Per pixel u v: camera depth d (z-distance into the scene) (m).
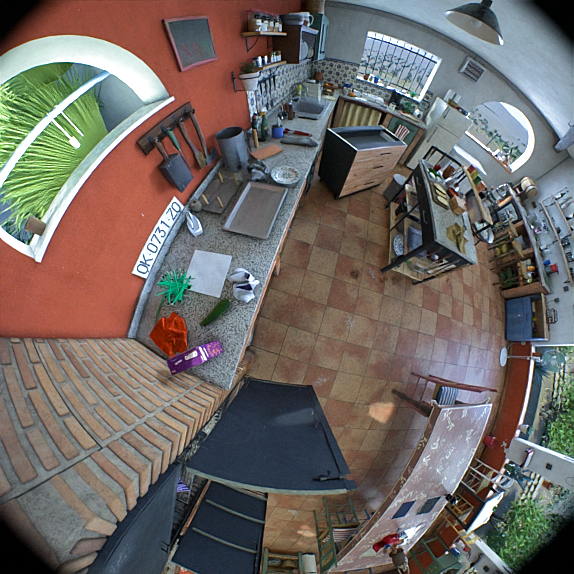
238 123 0.937
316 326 1.609
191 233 0.855
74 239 0.303
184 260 0.810
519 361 1.073
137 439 0.194
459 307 1.638
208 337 0.708
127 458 0.134
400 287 1.716
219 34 0.280
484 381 1.294
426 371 1.438
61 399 0.126
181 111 0.474
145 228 0.636
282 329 1.601
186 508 0.370
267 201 0.907
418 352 1.507
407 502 0.441
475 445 0.522
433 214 0.951
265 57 0.569
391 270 1.771
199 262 0.802
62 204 0.217
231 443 0.421
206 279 0.778
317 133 1.144
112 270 0.509
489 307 1.621
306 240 1.858
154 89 0.322
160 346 0.683
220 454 0.351
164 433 0.260
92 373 0.278
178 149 0.570
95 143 0.395
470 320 1.580
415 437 1.192
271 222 0.834
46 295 0.221
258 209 0.891
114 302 0.547
